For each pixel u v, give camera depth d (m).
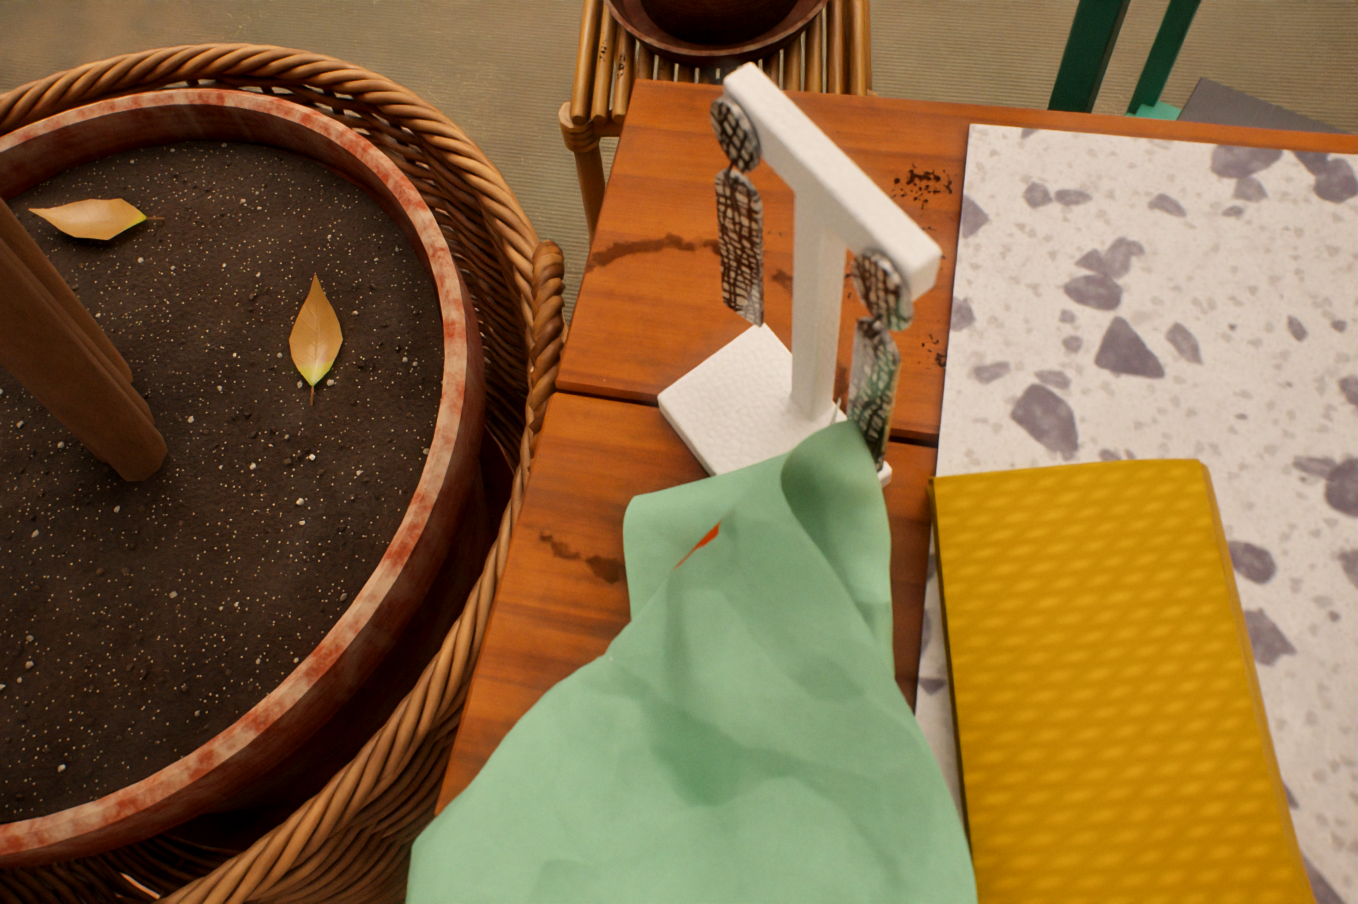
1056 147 0.352
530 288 0.473
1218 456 0.299
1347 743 0.263
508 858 0.255
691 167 0.370
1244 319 0.317
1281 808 0.250
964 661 0.270
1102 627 0.269
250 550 0.440
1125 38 1.358
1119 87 1.324
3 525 0.459
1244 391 0.306
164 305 0.502
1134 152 0.348
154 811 0.382
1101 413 0.308
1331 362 0.307
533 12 1.501
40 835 0.374
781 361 0.321
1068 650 0.268
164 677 0.420
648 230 0.360
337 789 0.385
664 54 0.774
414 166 0.590
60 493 0.463
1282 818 0.248
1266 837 0.246
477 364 0.465
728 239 0.276
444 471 0.422
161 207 0.530
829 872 0.248
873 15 1.425
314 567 0.433
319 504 0.447
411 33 1.509
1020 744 0.259
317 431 0.463
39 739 0.415
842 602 0.240
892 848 0.245
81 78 0.567
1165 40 1.047
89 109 0.532
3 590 0.445
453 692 0.400
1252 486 0.294
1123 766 0.255
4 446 0.477
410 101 0.532
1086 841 0.248
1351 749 0.262
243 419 0.470
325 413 0.466
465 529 0.512
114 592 0.439
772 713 0.251
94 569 0.445
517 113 1.421
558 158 1.378
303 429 0.464
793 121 0.227
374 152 0.499
